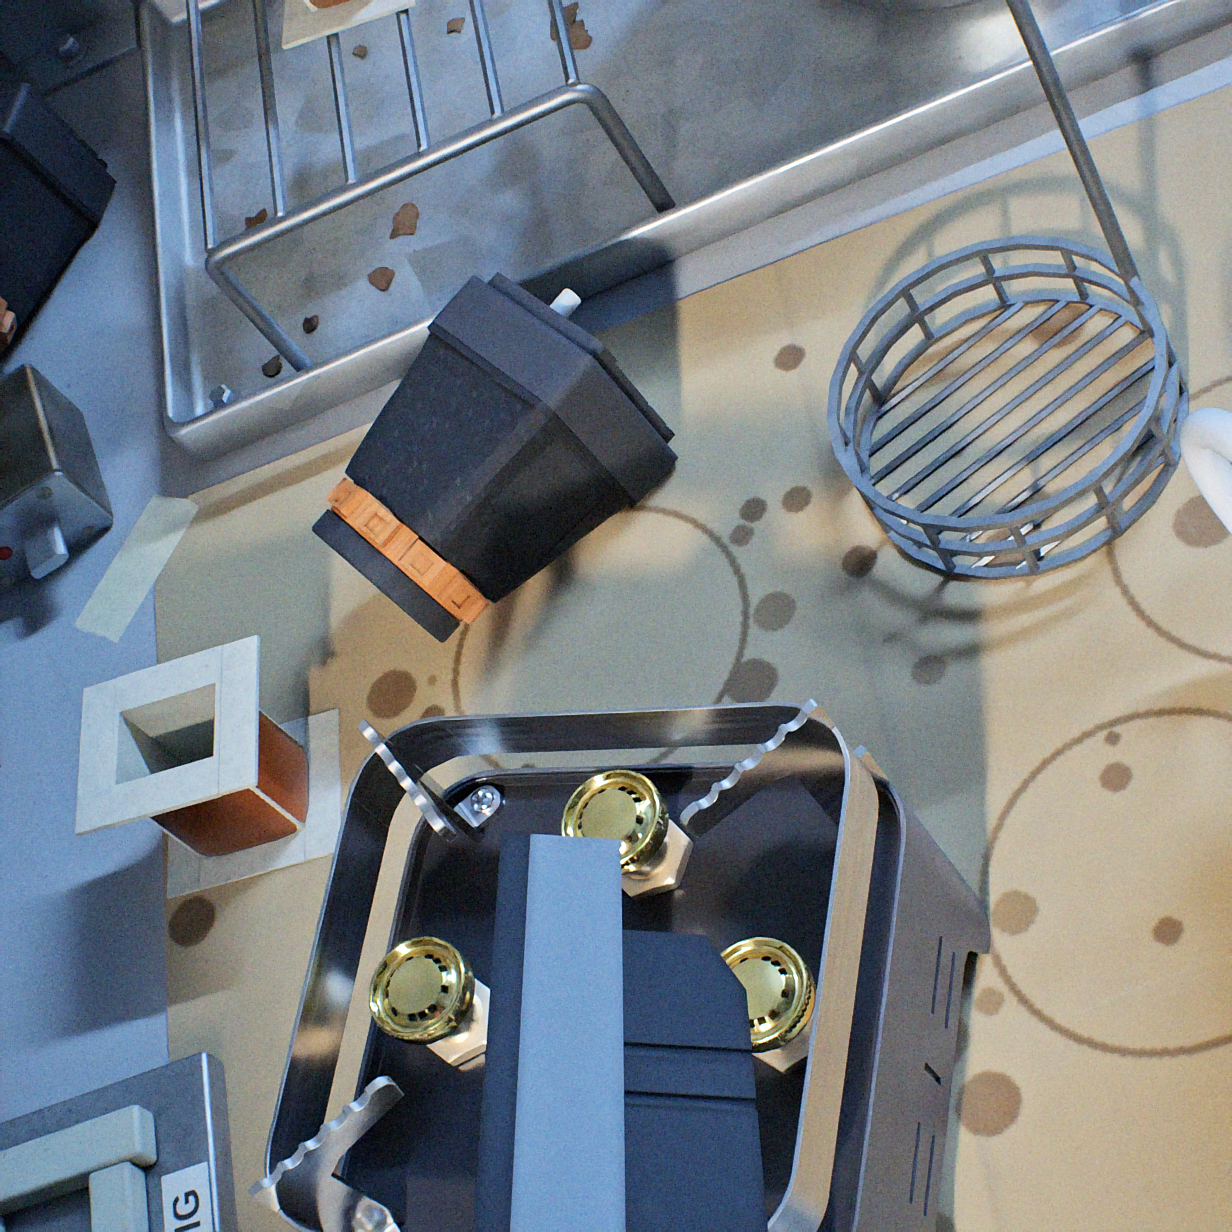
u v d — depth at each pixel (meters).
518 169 0.700
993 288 0.612
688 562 0.607
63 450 0.691
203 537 0.681
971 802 0.541
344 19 0.668
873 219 0.641
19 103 0.736
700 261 0.658
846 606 0.581
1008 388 0.594
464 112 0.722
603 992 0.119
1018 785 0.539
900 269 0.627
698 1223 0.110
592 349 0.587
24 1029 0.620
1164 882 0.513
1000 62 0.645
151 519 0.693
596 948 0.122
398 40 0.752
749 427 0.621
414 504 0.590
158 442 0.710
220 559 0.674
